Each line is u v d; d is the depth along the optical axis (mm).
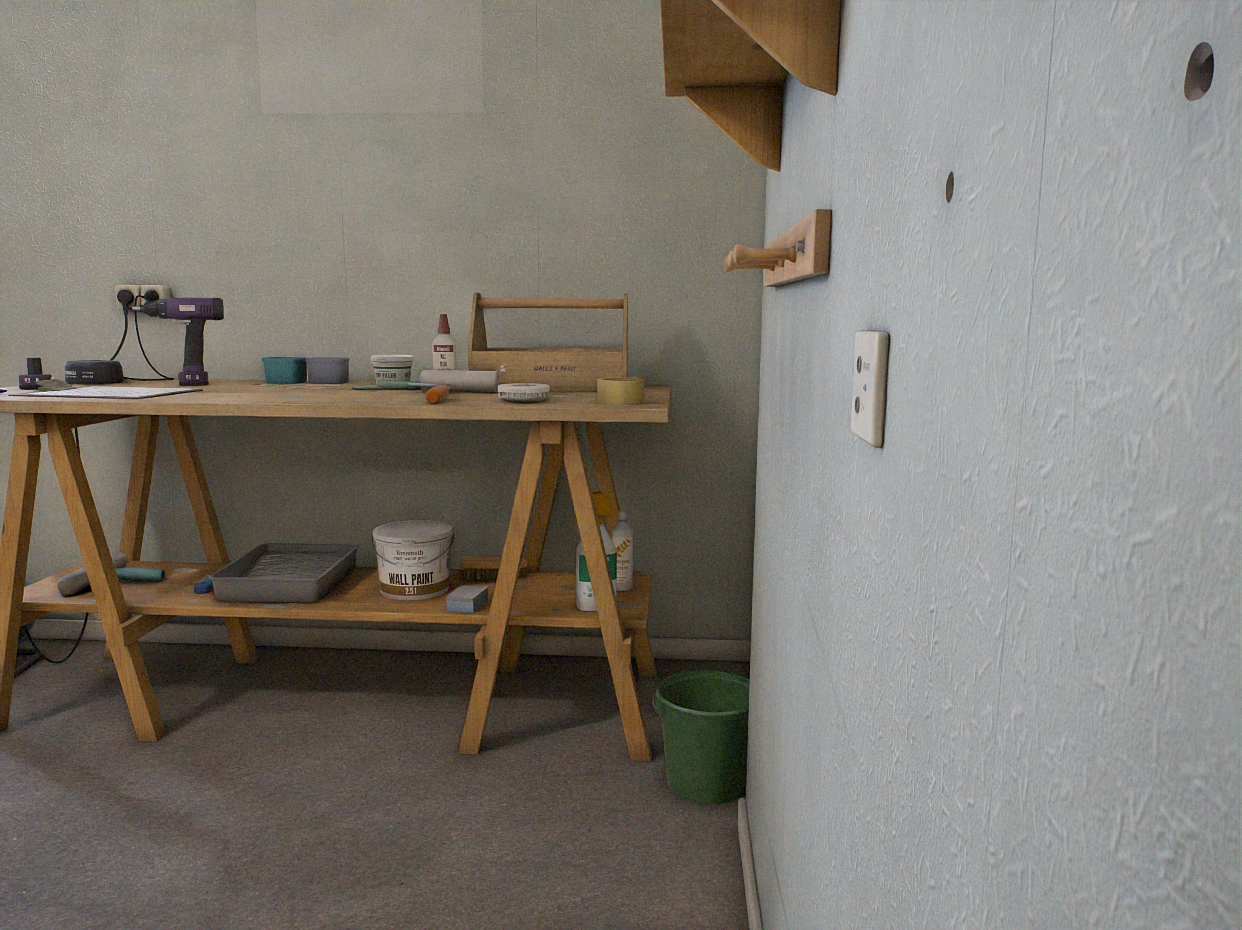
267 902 1525
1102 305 313
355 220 2471
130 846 1680
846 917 740
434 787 1895
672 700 1958
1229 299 241
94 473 2639
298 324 2528
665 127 2378
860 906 687
